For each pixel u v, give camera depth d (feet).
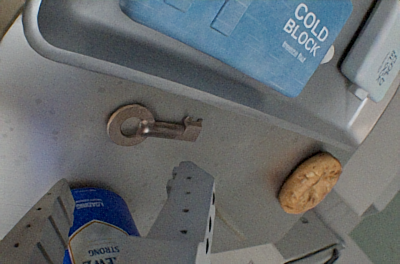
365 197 3.157
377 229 4.415
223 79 0.524
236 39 0.397
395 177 4.102
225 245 1.095
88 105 0.455
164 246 0.197
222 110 0.613
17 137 0.417
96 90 0.446
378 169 3.094
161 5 0.314
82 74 0.416
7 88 0.360
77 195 0.502
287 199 0.952
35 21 0.259
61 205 0.323
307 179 0.899
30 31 0.263
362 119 0.922
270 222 1.169
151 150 0.588
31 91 0.386
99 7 0.358
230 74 0.549
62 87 0.411
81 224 0.453
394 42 0.621
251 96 0.558
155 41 0.435
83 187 0.554
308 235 4.290
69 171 0.517
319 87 0.725
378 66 0.648
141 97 0.498
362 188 3.218
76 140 0.484
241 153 0.744
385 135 3.093
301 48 0.469
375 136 3.205
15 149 0.427
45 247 0.251
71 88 0.420
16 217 0.514
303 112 0.734
